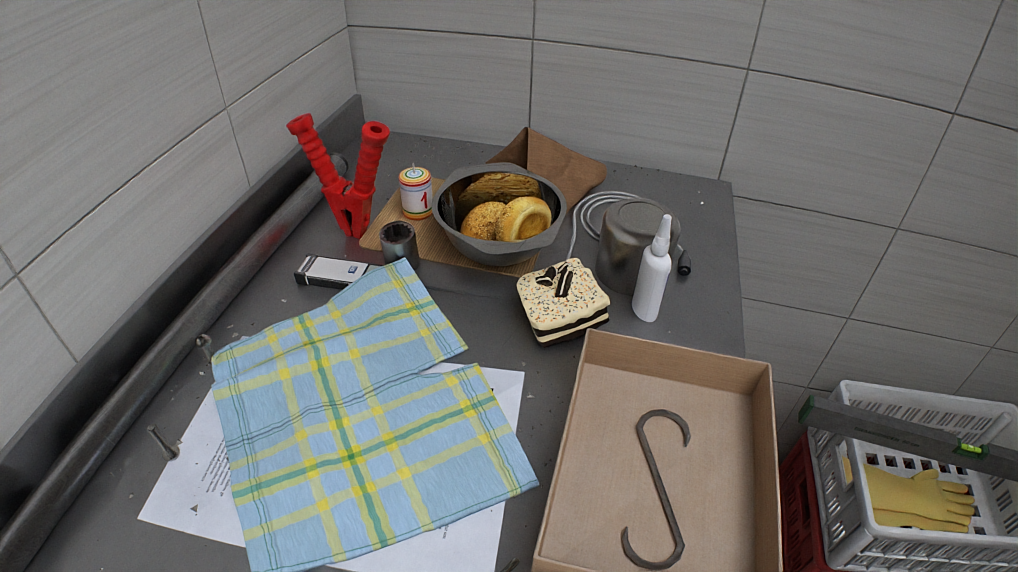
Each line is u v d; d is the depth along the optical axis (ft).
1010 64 1.925
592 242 2.243
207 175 1.967
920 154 2.324
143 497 1.399
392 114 2.991
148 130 1.647
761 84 2.361
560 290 1.789
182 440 1.539
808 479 3.287
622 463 1.507
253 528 1.340
